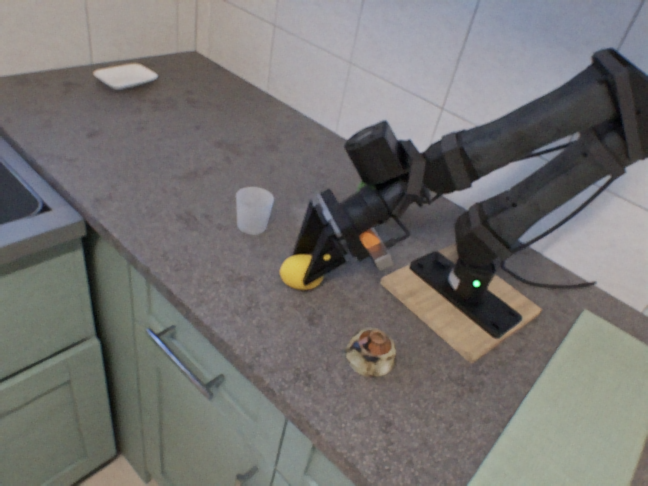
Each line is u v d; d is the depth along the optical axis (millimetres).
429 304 798
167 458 1189
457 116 1013
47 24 1163
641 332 863
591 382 738
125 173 942
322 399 643
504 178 993
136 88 1221
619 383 748
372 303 795
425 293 816
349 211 716
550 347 793
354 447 600
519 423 657
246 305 743
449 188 698
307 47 1204
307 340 713
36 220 829
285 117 1250
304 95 1267
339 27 1121
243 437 833
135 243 801
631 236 876
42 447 1114
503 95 934
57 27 1182
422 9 978
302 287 764
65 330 995
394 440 617
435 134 1059
